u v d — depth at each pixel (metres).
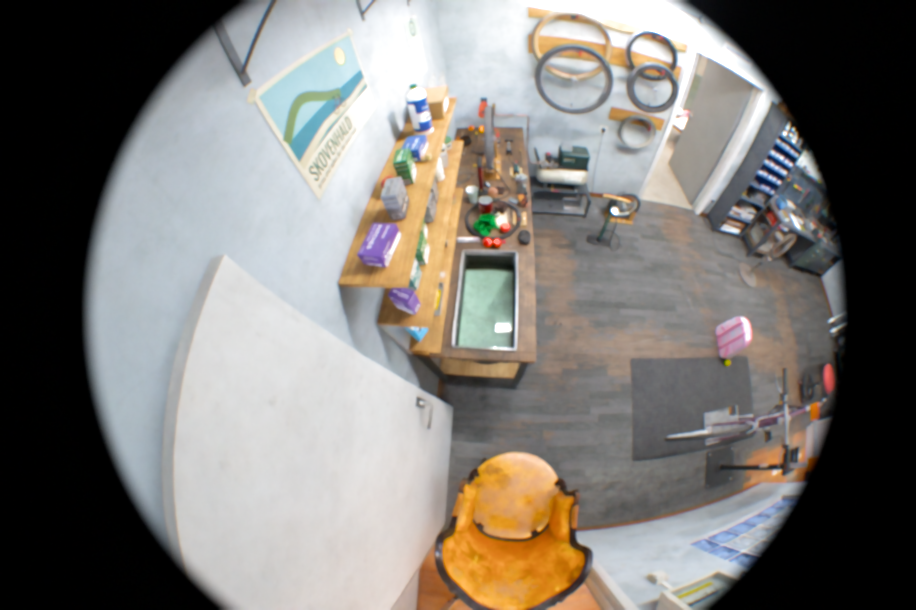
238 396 0.279
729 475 1.453
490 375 2.031
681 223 2.639
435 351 1.332
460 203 1.724
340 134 0.645
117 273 0.146
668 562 0.768
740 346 1.652
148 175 0.165
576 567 0.805
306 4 0.295
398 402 0.921
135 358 0.180
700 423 1.748
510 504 1.419
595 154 2.362
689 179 2.642
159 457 0.189
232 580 0.152
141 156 0.139
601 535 1.393
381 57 0.747
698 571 0.557
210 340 0.239
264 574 0.216
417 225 0.802
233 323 0.280
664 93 1.486
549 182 2.548
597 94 1.741
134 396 0.169
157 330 0.225
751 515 0.820
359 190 0.817
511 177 1.897
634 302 2.312
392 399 0.866
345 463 0.546
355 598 0.433
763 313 2.014
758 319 2.003
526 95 1.910
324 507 0.433
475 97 1.992
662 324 2.187
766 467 0.941
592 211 2.805
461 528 1.151
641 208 2.776
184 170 0.231
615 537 1.309
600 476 1.755
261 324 0.334
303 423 0.419
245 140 0.340
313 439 0.442
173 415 0.175
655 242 2.560
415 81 1.141
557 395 2.076
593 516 1.622
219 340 0.254
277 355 0.368
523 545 1.194
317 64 0.449
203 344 0.228
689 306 2.214
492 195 1.776
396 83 0.932
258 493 0.276
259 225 0.433
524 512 1.387
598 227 2.704
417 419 1.147
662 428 1.812
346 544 0.477
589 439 1.895
